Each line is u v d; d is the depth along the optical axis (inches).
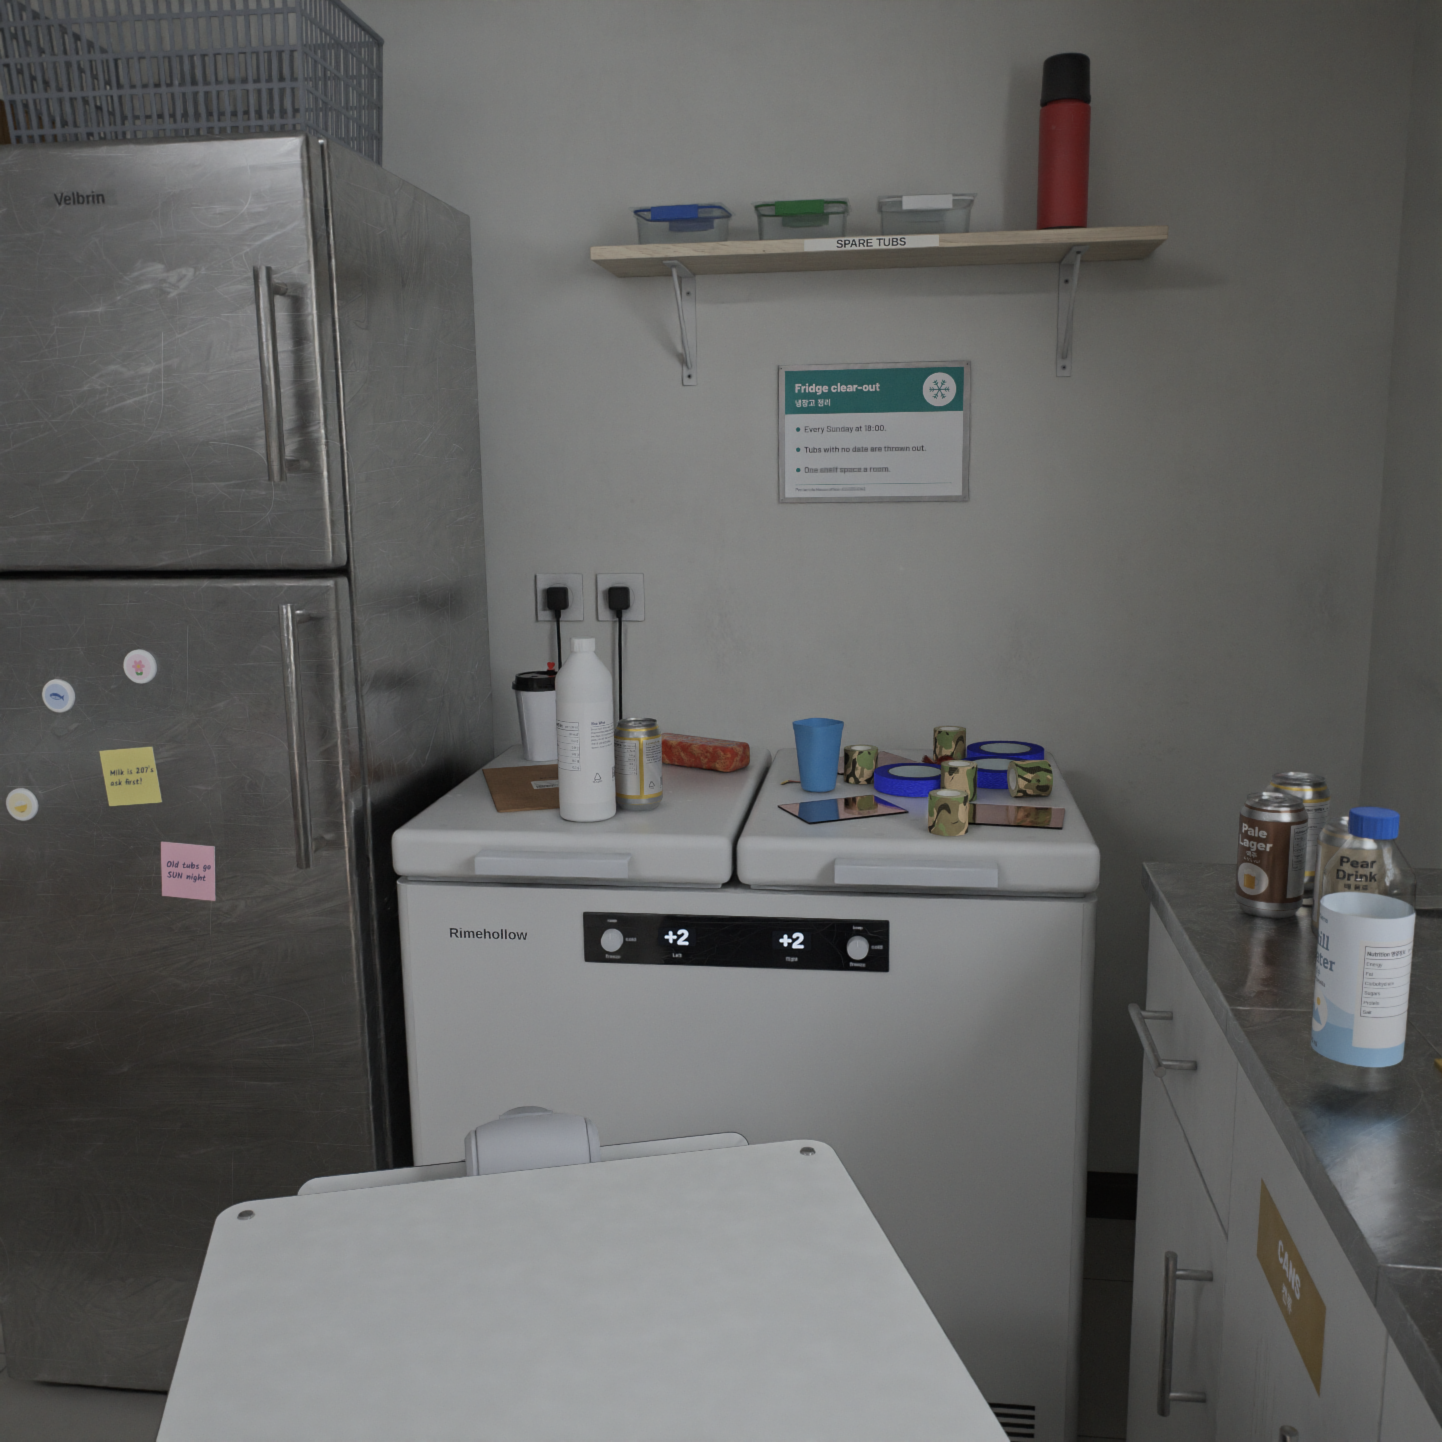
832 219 90.97
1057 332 90.25
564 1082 74.60
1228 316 88.85
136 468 70.81
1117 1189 100.65
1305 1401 39.95
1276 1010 47.73
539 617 98.26
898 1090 72.13
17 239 69.40
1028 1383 74.25
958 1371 30.71
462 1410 29.70
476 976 74.13
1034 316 90.42
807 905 70.92
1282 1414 42.31
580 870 70.57
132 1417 81.58
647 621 97.63
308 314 68.14
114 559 71.89
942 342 91.48
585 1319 32.79
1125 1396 82.02
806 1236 36.14
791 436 93.68
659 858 71.29
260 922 74.66
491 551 98.19
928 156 89.46
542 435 96.17
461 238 89.83
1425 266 82.45
